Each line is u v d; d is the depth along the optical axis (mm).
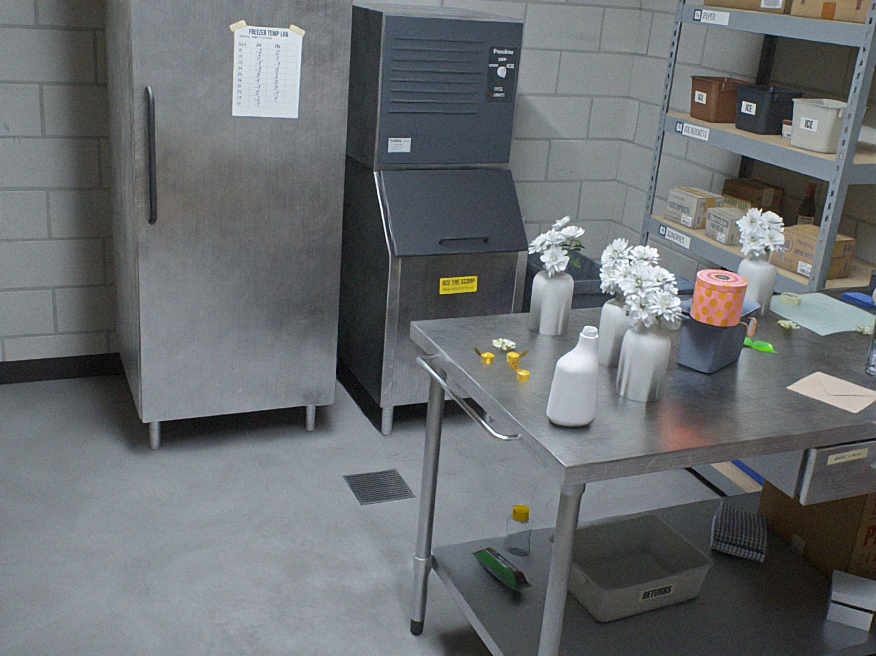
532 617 2400
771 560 2720
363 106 3616
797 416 2057
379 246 3565
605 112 4621
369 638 2662
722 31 4009
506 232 3646
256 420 3833
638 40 4536
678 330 2504
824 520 2659
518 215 3690
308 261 3418
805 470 2069
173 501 3235
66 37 3608
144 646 2563
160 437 3552
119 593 2762
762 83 3795
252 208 3272
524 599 2466
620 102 4634
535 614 2412
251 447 3623
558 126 4550
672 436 1921
